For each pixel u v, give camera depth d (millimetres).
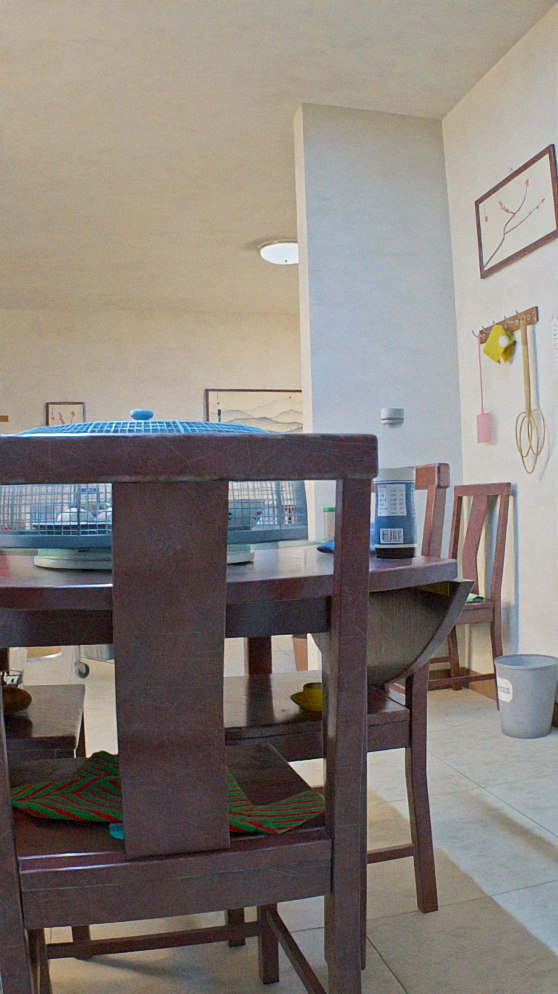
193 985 1218
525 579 2954
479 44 2798
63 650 4575
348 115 3371
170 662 828
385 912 1468
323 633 1282
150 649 818
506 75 2872
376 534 1122
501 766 2332
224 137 3667
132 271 5869
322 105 3343
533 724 2588
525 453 2940
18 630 1149
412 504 1114
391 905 1496
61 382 6897
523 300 2902
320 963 1286
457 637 3446
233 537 1009
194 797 840
